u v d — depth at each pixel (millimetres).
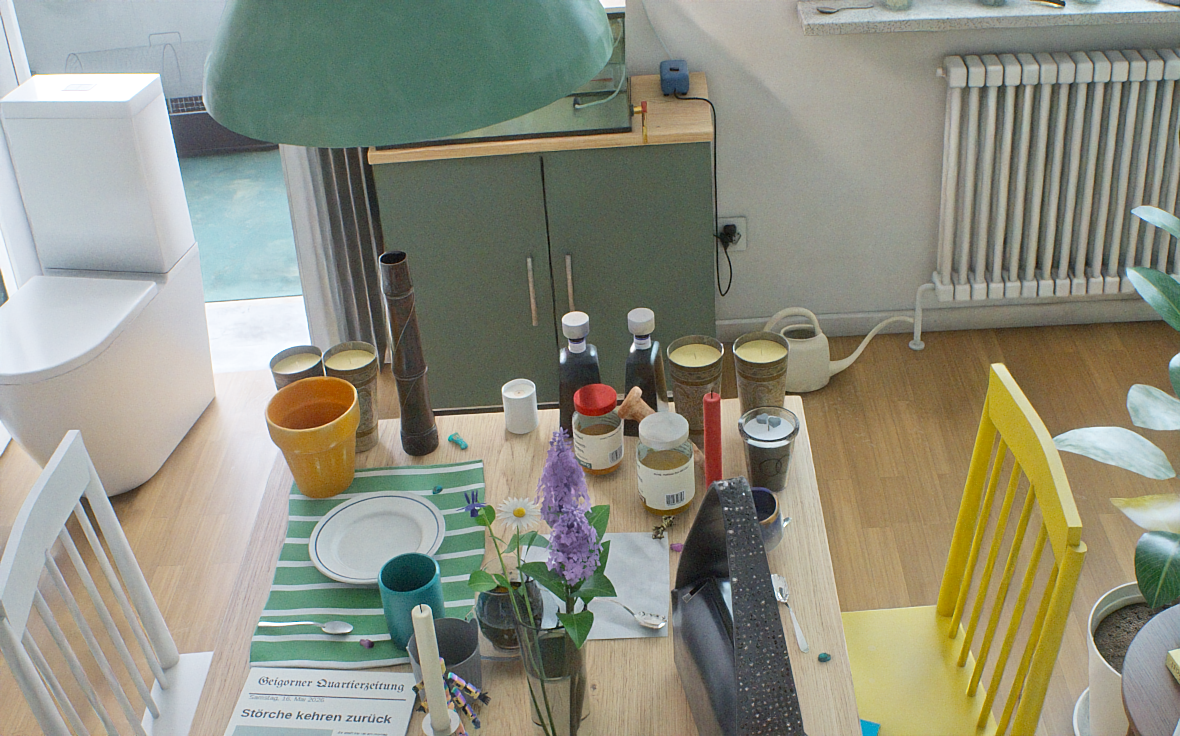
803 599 1858
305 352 2181
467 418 2247
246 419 3726
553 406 3627
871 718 2097
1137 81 3371
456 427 2229
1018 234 3590
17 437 3261
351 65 1002
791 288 3805
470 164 3235
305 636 1856
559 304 3428
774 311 3842
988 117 3425
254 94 1032
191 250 3551
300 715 1735
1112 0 3303
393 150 3202
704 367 2056
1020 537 1963
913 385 3657
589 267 3376
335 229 3516
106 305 3323
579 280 3395
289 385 2102
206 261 4474
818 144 3588
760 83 3502
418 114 1005
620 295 3417
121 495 3487
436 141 3197
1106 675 2457
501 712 1728
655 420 1988
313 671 1797
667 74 3325
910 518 3223
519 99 1032
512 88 1027
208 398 3787
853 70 3484
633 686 1750
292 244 4525
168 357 3520
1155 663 2079
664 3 3393
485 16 1020
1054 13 3244
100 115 3242
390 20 1000
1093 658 2494
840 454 3436
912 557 3114
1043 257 3636
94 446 3307
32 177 3381
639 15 3409
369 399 2149
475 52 1015
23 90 3330
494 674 1782
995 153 3544
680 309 3438
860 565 3104
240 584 1953
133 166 3297
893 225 3708
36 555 1902
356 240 3602
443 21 1007
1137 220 3568
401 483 2115
